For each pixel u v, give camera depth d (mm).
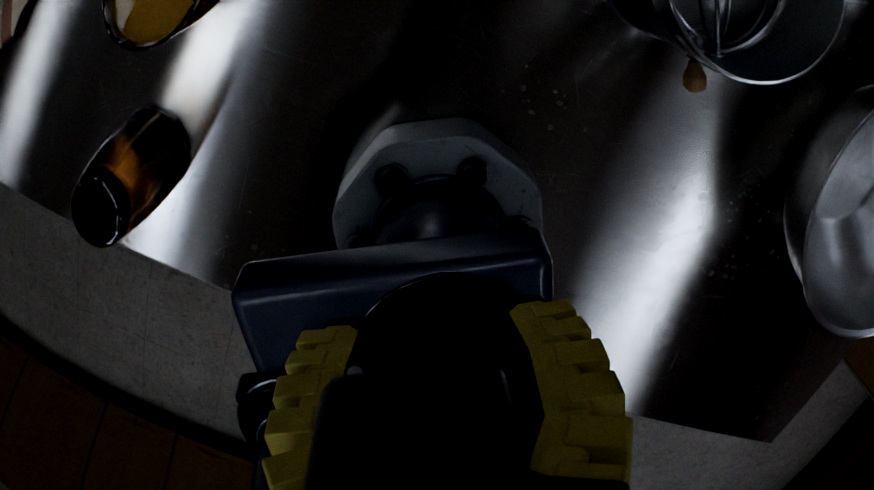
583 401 118
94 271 1337
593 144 479
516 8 409
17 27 266
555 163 482
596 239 527
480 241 319
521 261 306
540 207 448
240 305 285
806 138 456
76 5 301
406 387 65
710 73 463
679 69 457
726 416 700
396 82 422
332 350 141
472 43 418
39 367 1295
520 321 152
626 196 510
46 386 1271
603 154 486
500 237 322
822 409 2304
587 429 109
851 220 569
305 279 292
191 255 455
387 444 55
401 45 407
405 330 278
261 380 306
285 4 369
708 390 665
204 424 1711
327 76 407
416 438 56
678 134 488
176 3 256
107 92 357
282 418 113
